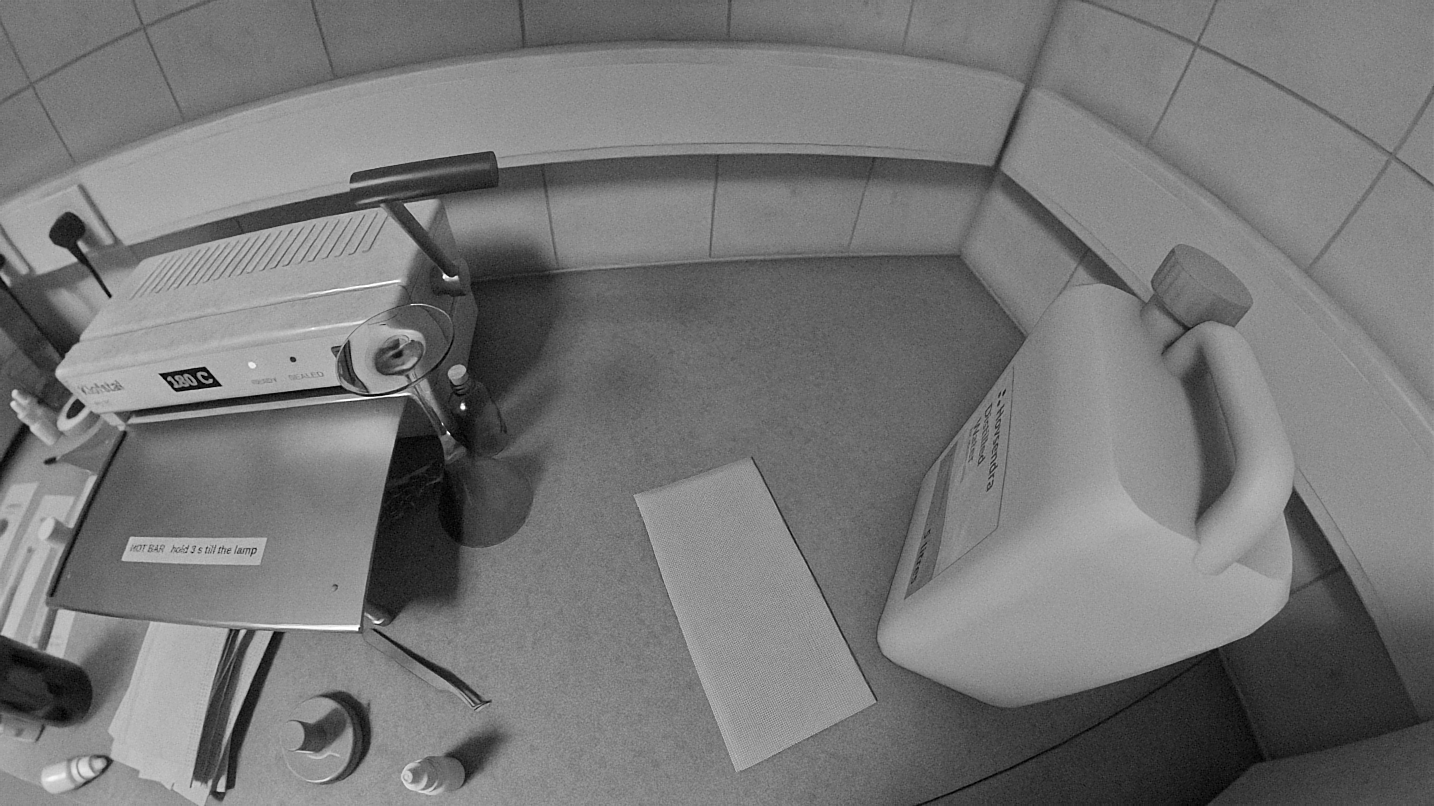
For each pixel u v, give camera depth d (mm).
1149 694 284
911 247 668
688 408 479
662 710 304
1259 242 242
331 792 243
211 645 270
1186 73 287
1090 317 216
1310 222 213
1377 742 114
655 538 388
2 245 320
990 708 295
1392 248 154
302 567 281
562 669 320
